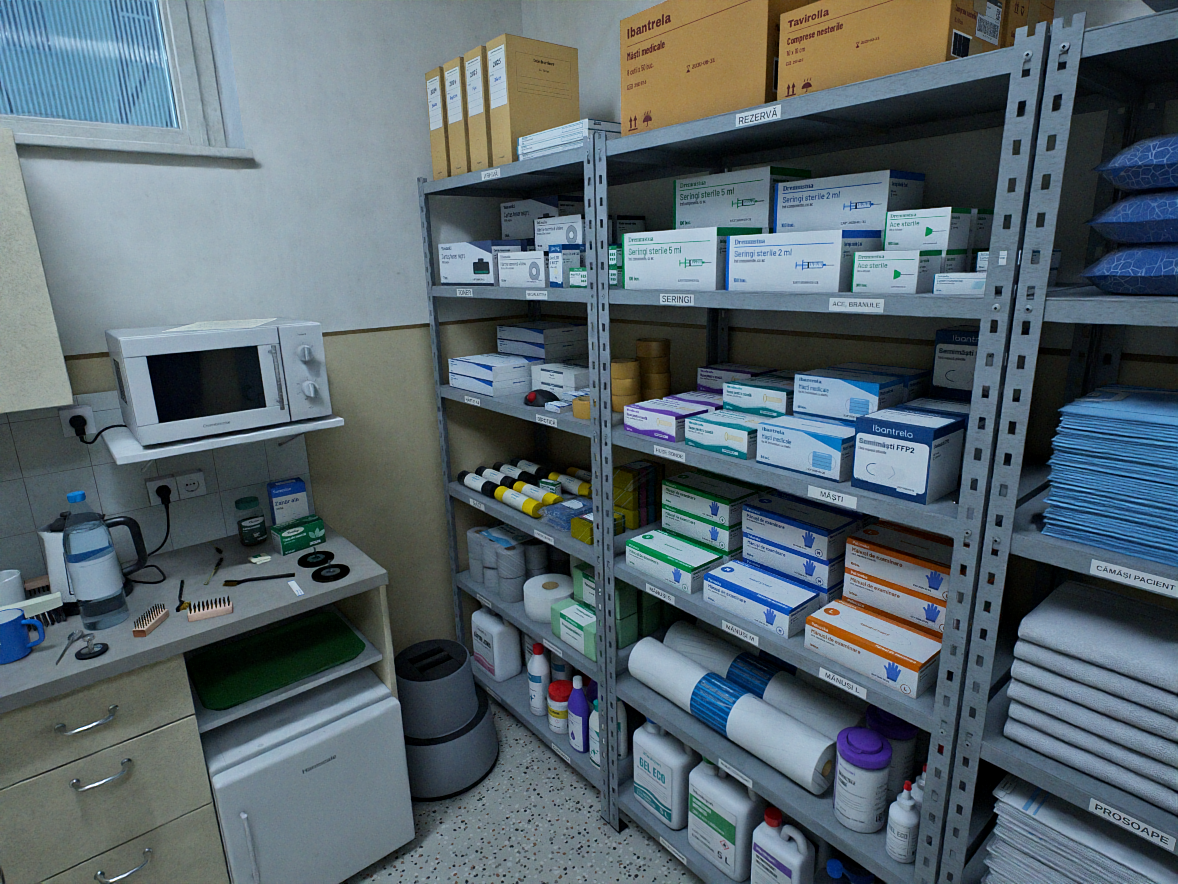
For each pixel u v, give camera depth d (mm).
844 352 1723
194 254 1933
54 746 1441
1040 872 1139
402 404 2427
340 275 2206
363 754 1848
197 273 1946
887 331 1627
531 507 2168
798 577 1579
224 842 1681
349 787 1839
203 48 2025
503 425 2725
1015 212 958
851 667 1343
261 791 1681
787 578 1606
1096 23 1225
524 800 2200
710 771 1796
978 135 1402
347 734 1806
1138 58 996
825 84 1167
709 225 1634
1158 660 963
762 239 1320
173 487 1957
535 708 2401
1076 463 986
